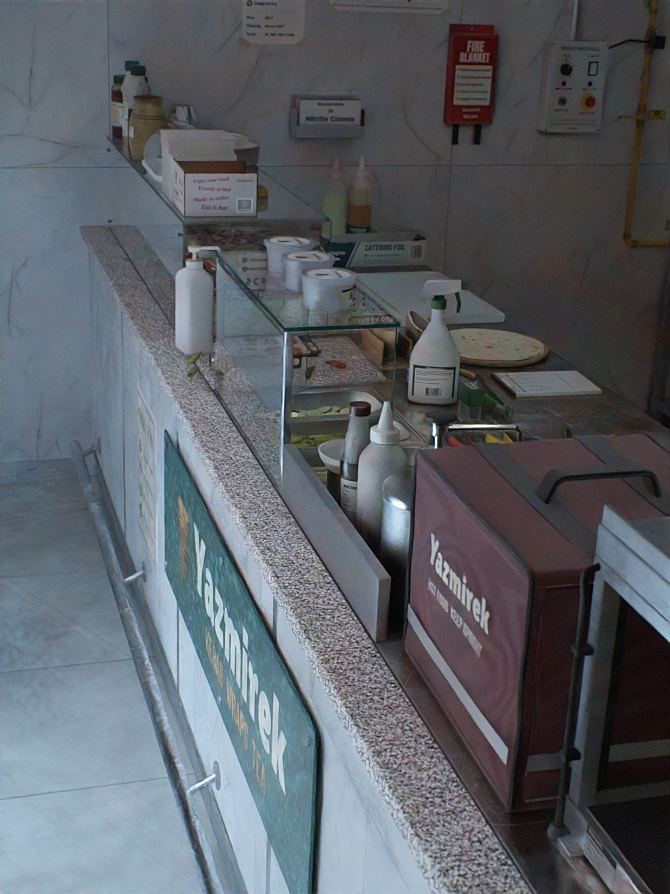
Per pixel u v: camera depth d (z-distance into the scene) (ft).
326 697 6.335
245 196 10.504
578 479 5.356
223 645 8.434
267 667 7.265
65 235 14.781
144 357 11.293
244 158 12.780
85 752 10.536
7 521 14.537
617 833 4.763
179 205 10.644
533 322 16.769
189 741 10.448
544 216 16.311
